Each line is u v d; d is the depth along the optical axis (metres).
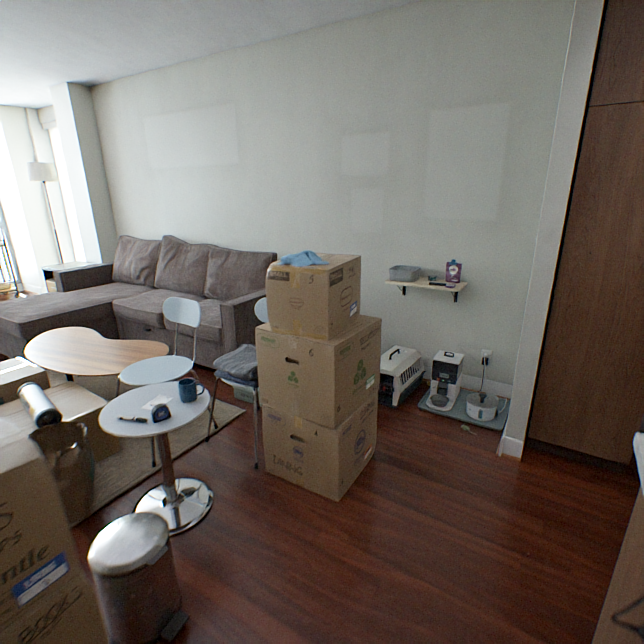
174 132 3.899
